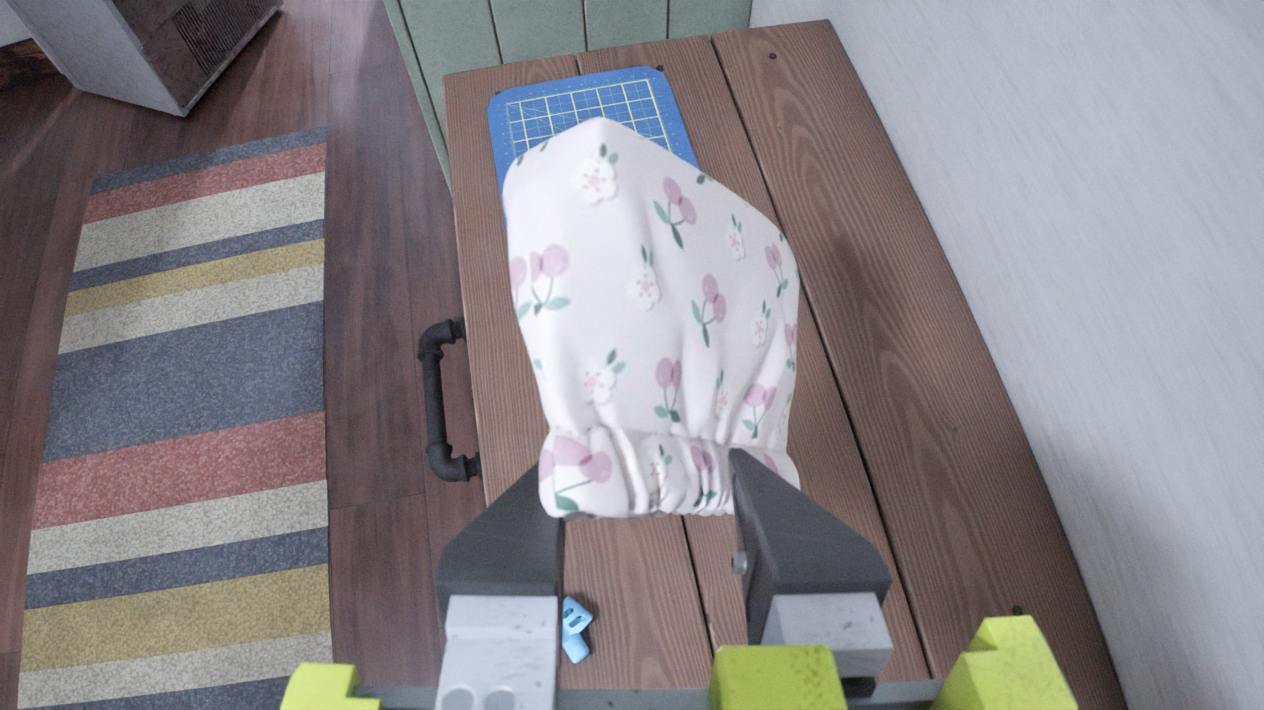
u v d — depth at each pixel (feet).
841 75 2.313
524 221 0.607
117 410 4.829
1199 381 1.177
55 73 6.445
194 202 5.613
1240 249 1.040
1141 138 1.208
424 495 4.512
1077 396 1.538
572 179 0.593
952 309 1.921
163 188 5.699
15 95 6.383
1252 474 1.082
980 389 1.817
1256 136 0.965
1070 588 1.590
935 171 1.975
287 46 6.397
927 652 1.553
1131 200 1.267
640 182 0.624
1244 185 1.007
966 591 1.601
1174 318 1.214
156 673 4.056
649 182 0.635
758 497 0.600
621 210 0.600
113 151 5.939
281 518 4.461
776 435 0.827
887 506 1.696
